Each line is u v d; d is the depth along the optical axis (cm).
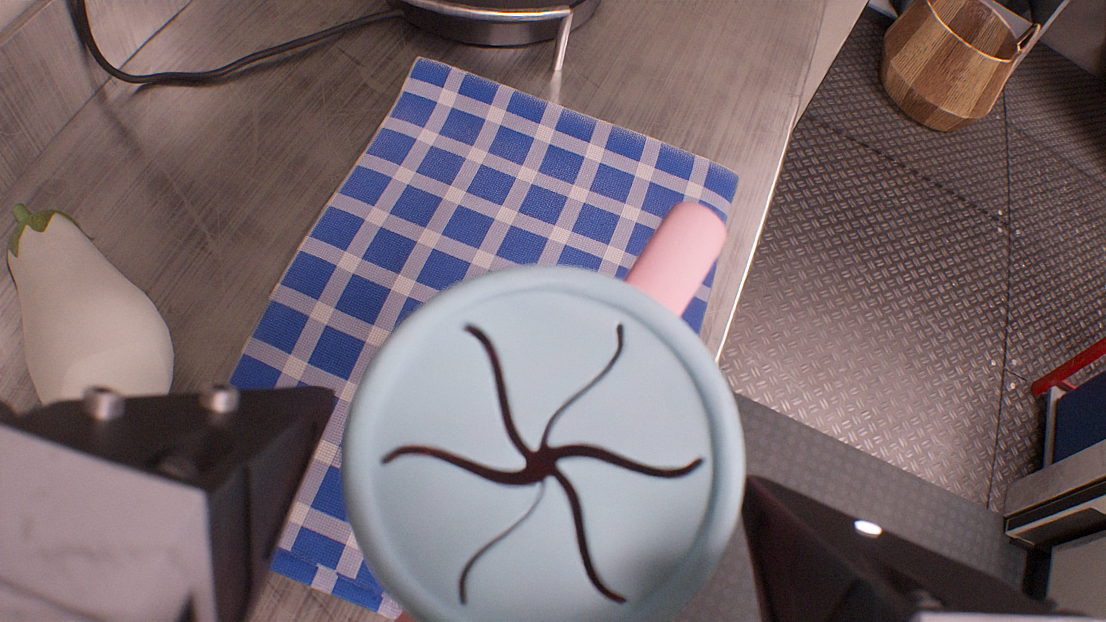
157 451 7.8
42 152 40.1
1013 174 187.2
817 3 58.2
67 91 40.0
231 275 38.2
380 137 42.9
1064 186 190.5
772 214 162.8
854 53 198.5
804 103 73.2
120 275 31.8
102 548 5.7
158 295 36.9
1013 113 202.3
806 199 166.8
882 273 160.1
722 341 40.7
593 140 44.6
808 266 157.5
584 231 42.0
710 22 54.0
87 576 5.3
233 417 10.0
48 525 5.6
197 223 39.3
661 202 43.9
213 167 41.3
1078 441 130.0
